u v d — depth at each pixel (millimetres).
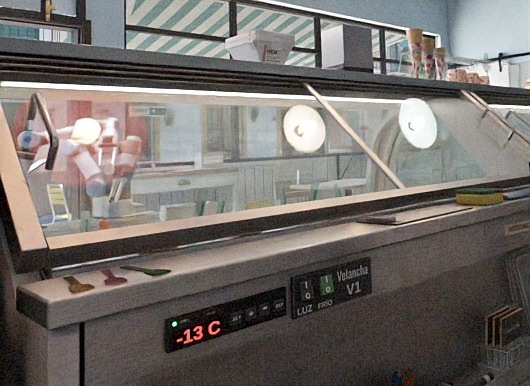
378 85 1601
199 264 669
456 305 1184
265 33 1335
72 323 538
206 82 1205
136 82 1228
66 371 540
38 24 3955
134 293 584
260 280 715
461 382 1143
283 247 759
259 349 810
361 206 1037
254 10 5471
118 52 1042
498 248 1159
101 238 685
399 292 1050
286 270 734
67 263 667
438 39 7622
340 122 1286
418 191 1161
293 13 5843
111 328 574
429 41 1867
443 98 1782
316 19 6049
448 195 1259
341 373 925
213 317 656
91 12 4193
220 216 820
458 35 7646
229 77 1243
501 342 1169
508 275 1355
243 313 686
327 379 902
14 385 606
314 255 771
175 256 729
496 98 2140
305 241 801
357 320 962
